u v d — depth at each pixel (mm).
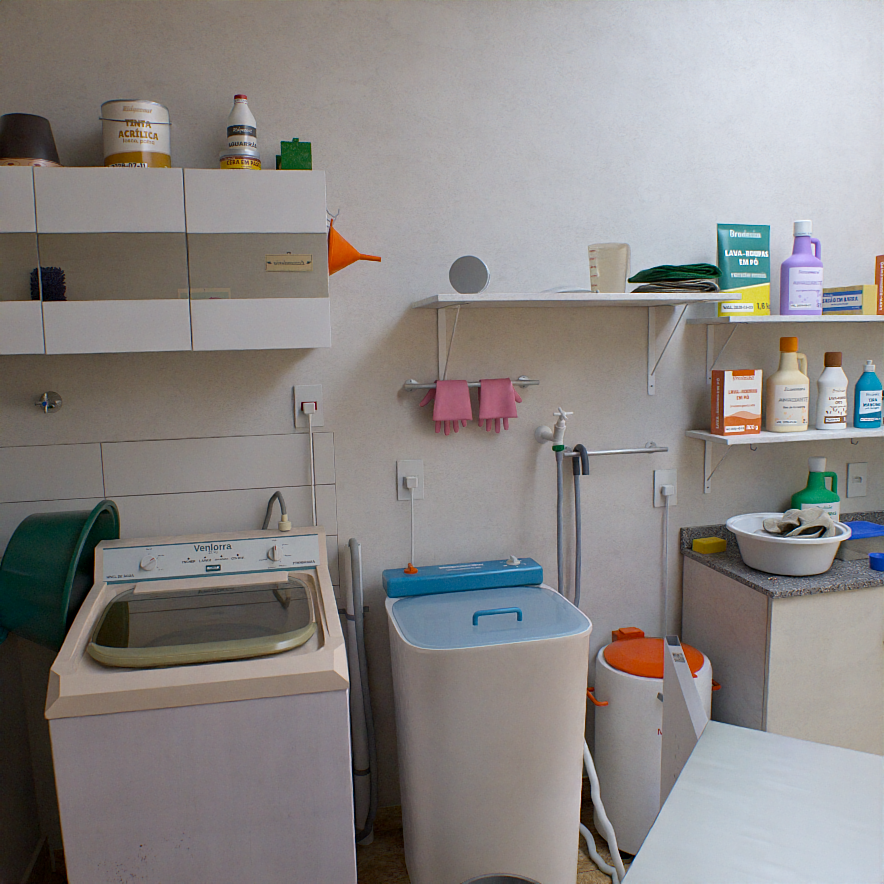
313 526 2266
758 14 2452
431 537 2419
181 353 2195
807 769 956
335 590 2364
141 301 1895
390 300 2306
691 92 2433
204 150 2144
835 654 2211
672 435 2557
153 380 2187
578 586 2483
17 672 2164
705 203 2487
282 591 2060
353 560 2248
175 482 2224
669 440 2557
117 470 2186
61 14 2023
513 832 1975
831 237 2603
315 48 2175
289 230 1951
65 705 1541
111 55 2063
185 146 2132
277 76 2162
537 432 2445
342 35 2187
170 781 1610
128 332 1897
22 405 2119
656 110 2415
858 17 2532
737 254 2372
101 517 2091
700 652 2357
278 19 2145
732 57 2450
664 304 2382
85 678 1570
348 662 2408
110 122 1916
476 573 2291
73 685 1556
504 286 2376
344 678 1662
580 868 2277
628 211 2434
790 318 2320
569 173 2378
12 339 1840
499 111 2309
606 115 2382
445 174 2297
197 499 2243
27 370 2111
